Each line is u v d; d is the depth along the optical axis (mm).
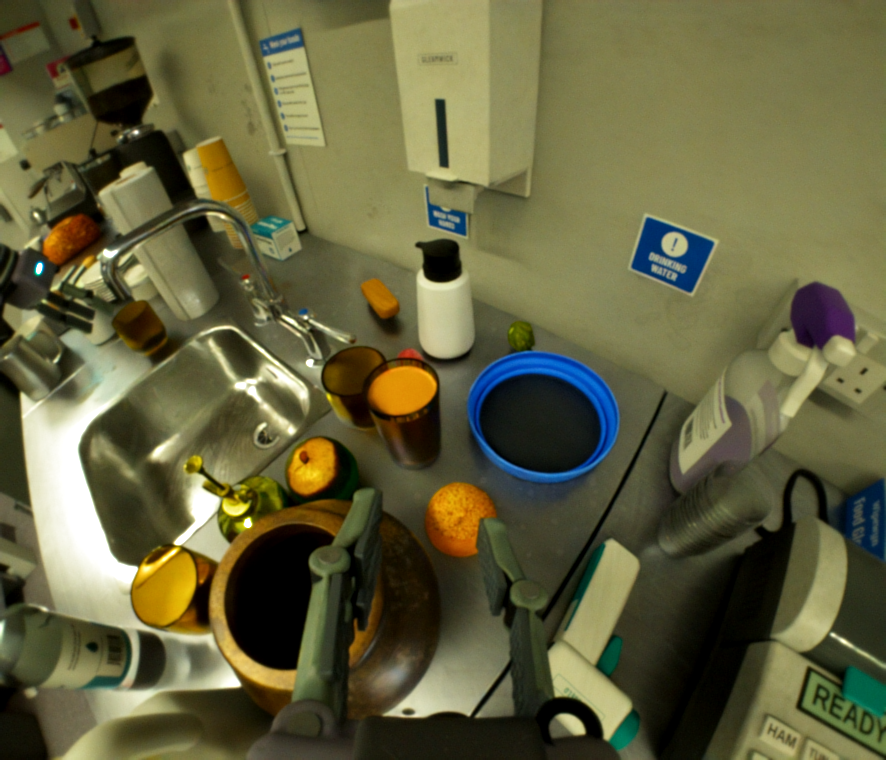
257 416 659
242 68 563
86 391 532
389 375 361
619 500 366
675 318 399
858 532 277
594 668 239
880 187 175
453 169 351
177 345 585
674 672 254
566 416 432
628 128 294
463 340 483
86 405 510
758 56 182
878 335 214
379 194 595
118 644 230
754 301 317
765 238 273
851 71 143
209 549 355
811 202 224
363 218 670
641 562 322
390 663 203
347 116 509
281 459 425
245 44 484
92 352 606
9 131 1322
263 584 288
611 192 353
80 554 345
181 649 286
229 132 759
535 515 364
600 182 353
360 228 698
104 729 110
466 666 280
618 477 382
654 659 264
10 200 1528
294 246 742
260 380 677
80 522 373
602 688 227
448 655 286
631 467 391
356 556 123
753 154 235
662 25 210
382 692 196
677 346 420
